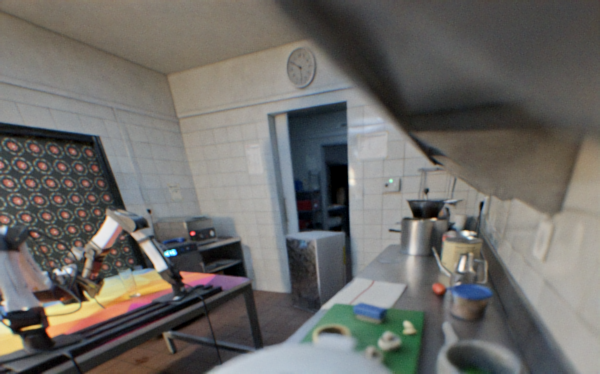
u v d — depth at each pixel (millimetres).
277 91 2708
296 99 2678
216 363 2234
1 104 1972
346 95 2517
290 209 3338
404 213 2774
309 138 5032
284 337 2588
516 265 847
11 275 850
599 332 378
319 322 790
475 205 2478
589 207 449
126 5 1920
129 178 2808
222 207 3517
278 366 331
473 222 2304
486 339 709
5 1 1831
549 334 529
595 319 392
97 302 1346
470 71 125
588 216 448
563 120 117
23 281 883
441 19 110
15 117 2041
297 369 324
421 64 339
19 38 2014
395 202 2760
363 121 2559
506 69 109
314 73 2519
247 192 3299
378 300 972
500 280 979
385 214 2843
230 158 3189
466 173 1039
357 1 125
